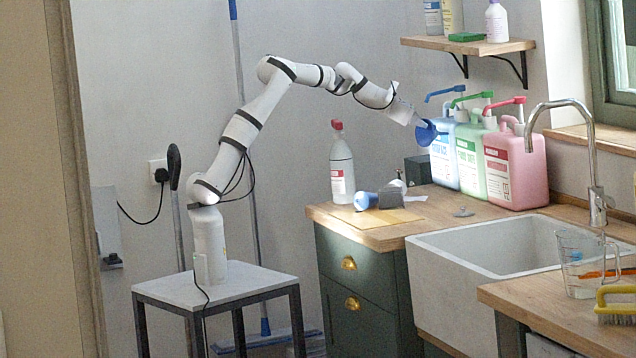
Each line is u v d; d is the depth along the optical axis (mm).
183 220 5351
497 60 4924
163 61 5302
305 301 5517
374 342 4587
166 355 5352
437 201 4808
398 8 5590
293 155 5478
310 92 5489
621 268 3796
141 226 5302
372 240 4409
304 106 5484
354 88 4780
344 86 4790
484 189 4727
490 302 3702
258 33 5414
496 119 4982
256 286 4388
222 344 5340
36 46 1837
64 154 1854
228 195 5403
